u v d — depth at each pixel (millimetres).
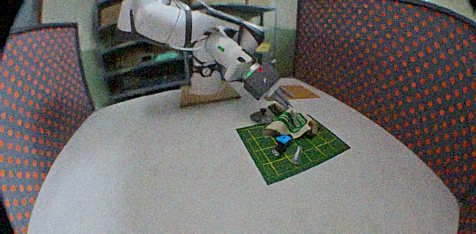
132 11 224
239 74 410
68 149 302
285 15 1976
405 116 354
